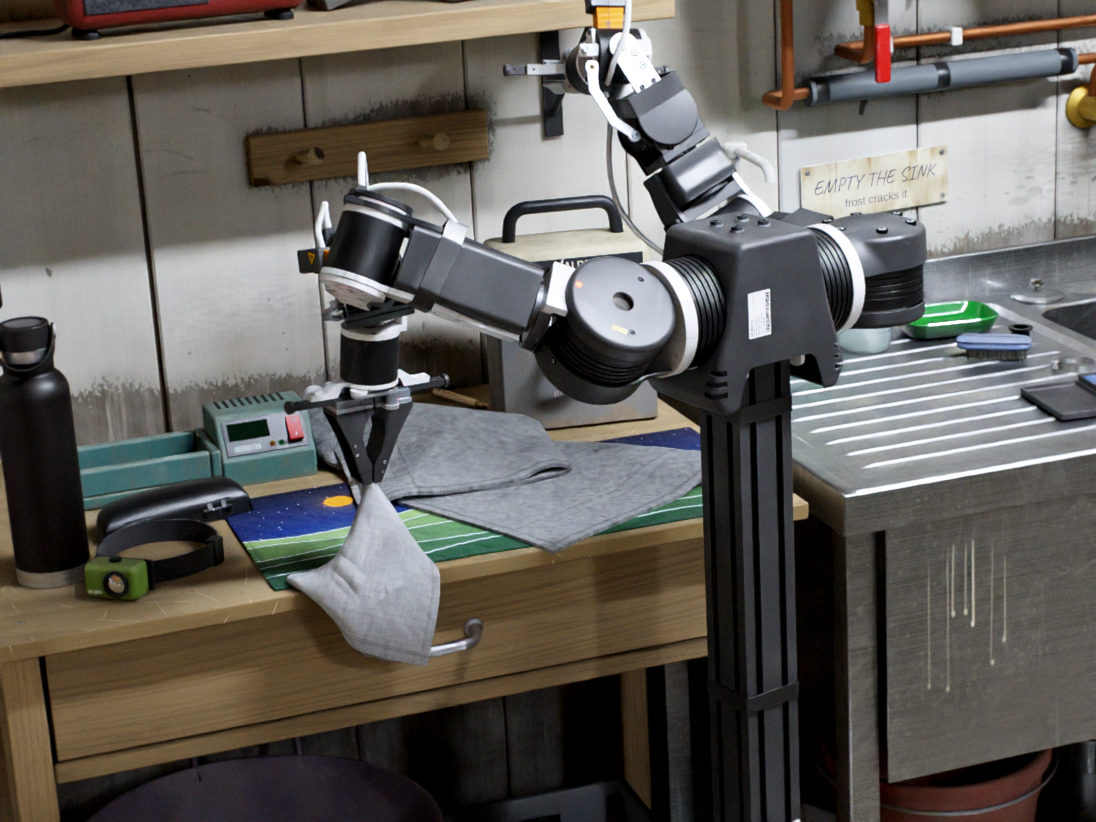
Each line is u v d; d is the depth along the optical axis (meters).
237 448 2.583
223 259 2.763
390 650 2.272
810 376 2.163
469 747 3.054
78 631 2.218
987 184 3.085
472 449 2.578
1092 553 2.540
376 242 1.971
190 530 2.430
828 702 3.224
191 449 2.645
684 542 2.444
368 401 2.239
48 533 2.309
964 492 2.456
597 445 2.591
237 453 2.581
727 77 2.918
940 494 2.447
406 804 2.760
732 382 2.064
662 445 2.645
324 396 2.213
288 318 2.810
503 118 2.833
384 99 2.776
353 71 2.754
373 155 2.768
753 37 2.915
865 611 2.481
